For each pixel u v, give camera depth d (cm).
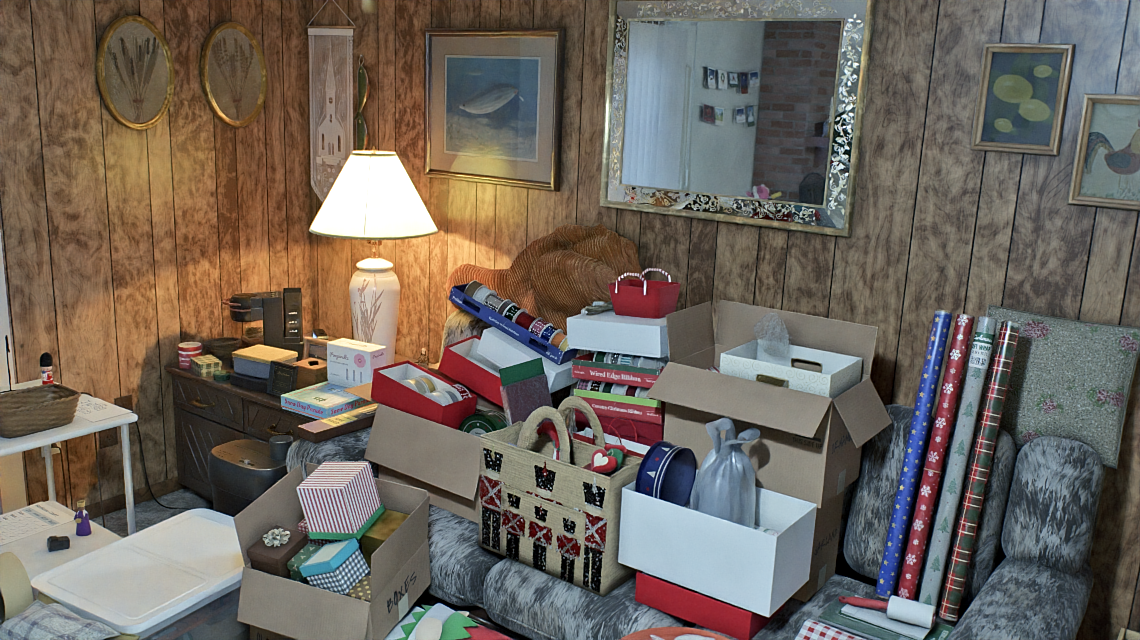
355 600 245.7
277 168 417.6
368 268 364.5
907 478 254.2
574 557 254.4
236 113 395.6
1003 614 217.4
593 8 332.2
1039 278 263.9
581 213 349.2
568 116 345.6
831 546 261.9
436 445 292.9
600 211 344.3
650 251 334.9
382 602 250.6
